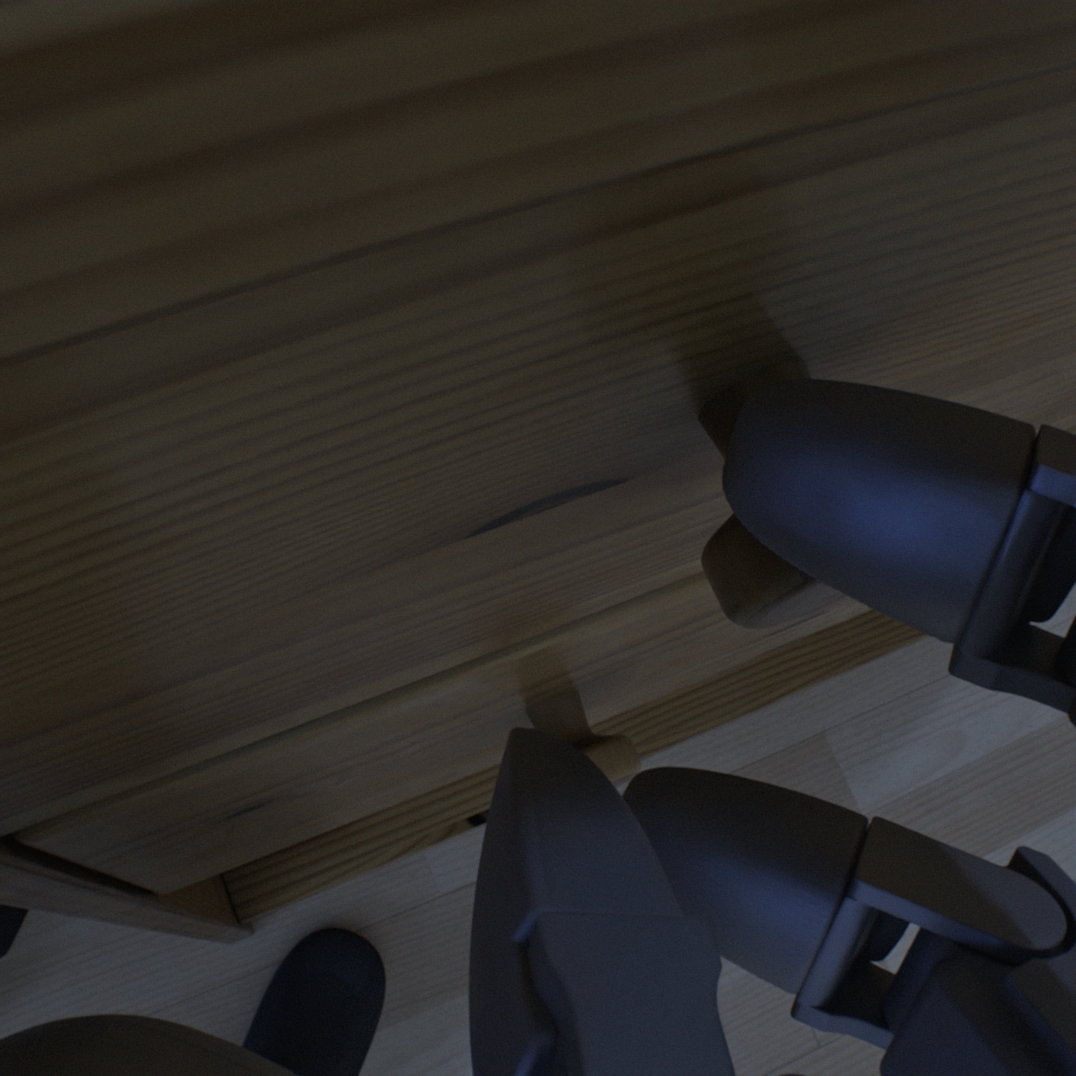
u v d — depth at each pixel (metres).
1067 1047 0.127
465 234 0.101
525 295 0.115
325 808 0.378
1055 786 0.875
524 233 0.104
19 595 0.131
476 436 0.143
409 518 0.160
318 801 0.359
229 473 0.125
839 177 0.118
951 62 0.060
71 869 0.309
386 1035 0.761
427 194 0.053
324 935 0.760
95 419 0.103
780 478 0.132
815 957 0.151
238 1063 0.250
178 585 0.148
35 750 0.189
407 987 0.773
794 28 0.052
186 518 0.131
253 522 0.140
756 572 0.153
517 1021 0.089
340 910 0.783
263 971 0.764
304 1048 0.713
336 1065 0.717
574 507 0.186
